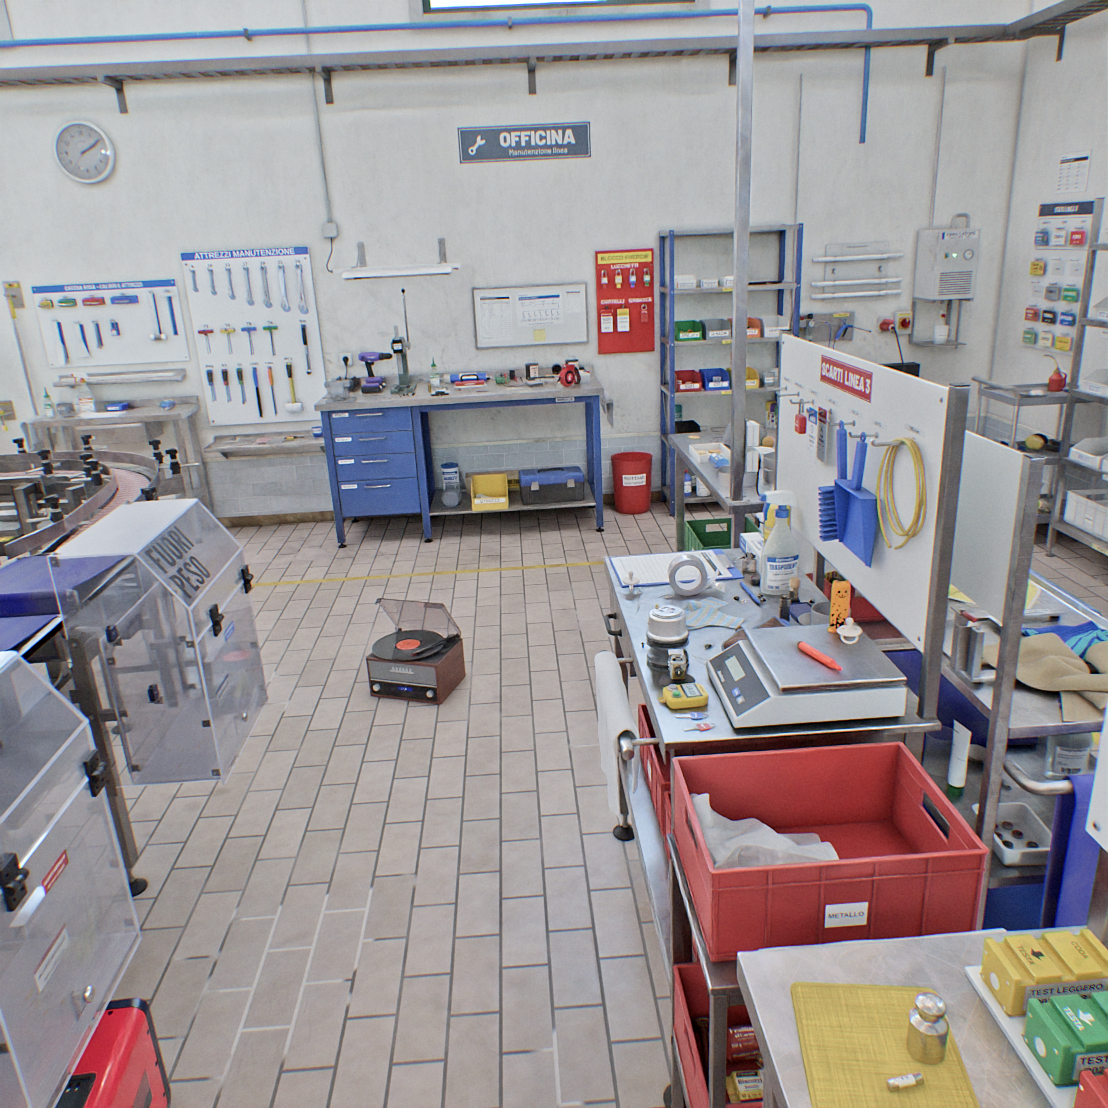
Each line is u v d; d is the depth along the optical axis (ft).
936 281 18.309
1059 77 16.907
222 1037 7.052
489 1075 6.616
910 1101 3.030
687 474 19.332
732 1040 5.471
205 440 19.564
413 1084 6.575
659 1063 6.641
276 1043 6.974
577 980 7.420
